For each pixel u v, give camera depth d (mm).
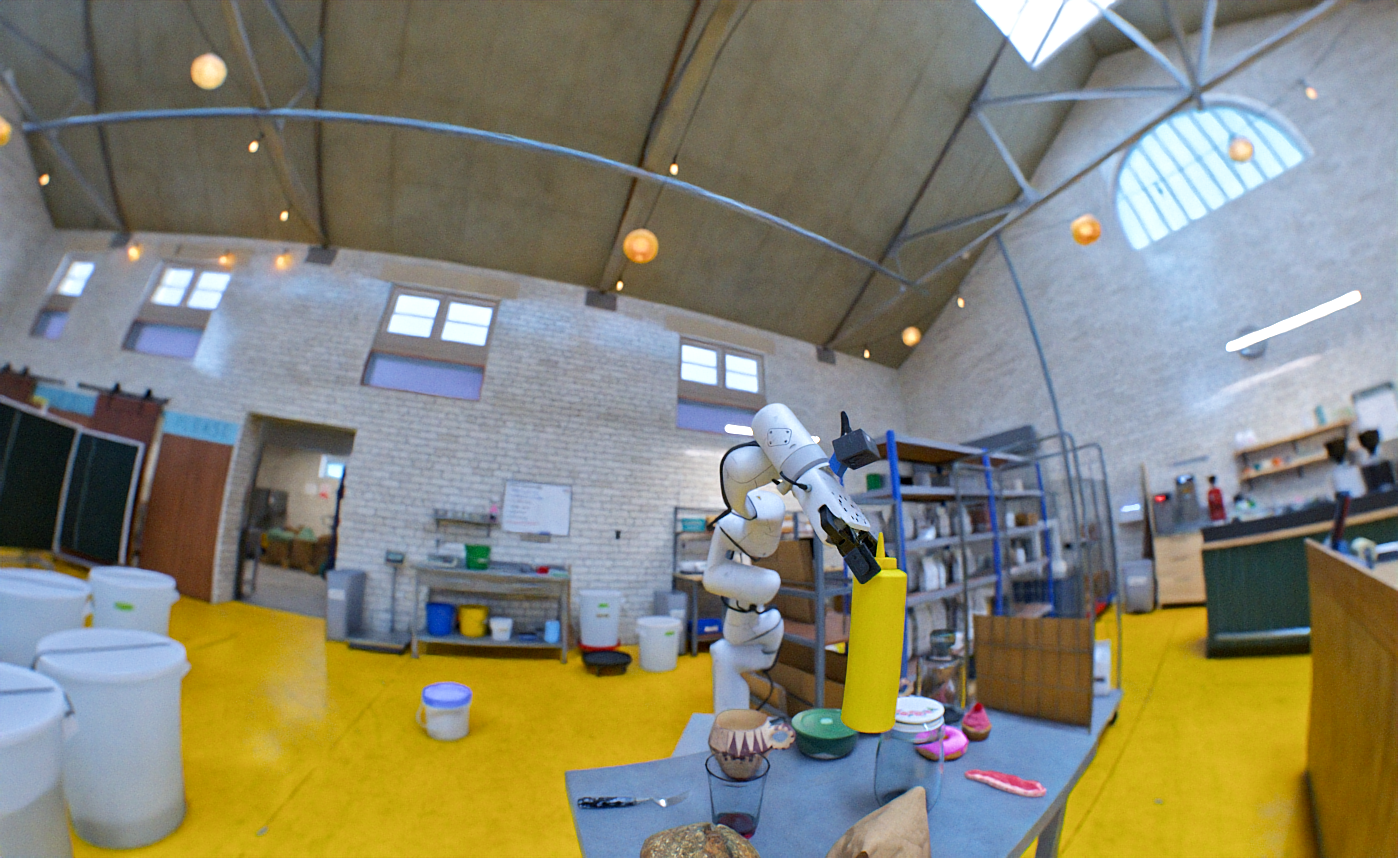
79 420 1801
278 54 2186
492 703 2312
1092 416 4210
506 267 4968
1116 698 1256
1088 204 4146
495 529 4146
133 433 2235
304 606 3475
